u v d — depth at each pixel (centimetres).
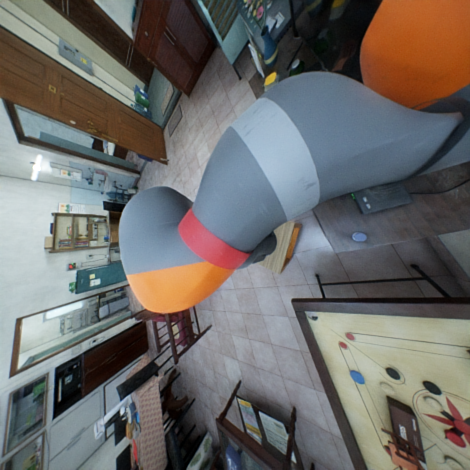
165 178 294.2
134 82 352.6
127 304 489.5
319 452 103.9
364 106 7.3
